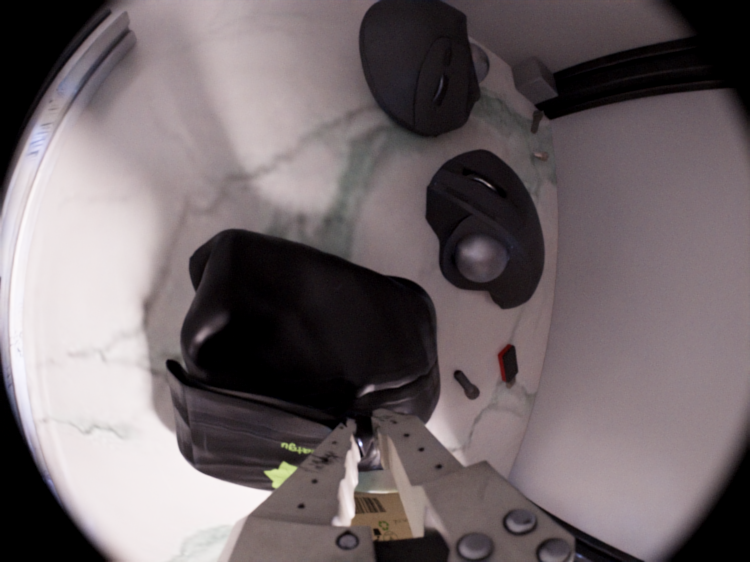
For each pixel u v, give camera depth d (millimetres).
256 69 93
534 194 216
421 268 155
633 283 168
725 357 66
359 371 107
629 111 141
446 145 157
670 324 129
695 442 70
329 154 121
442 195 129
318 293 107
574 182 222
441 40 94
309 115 112
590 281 212
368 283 114
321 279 106
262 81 97
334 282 108
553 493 203
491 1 111
